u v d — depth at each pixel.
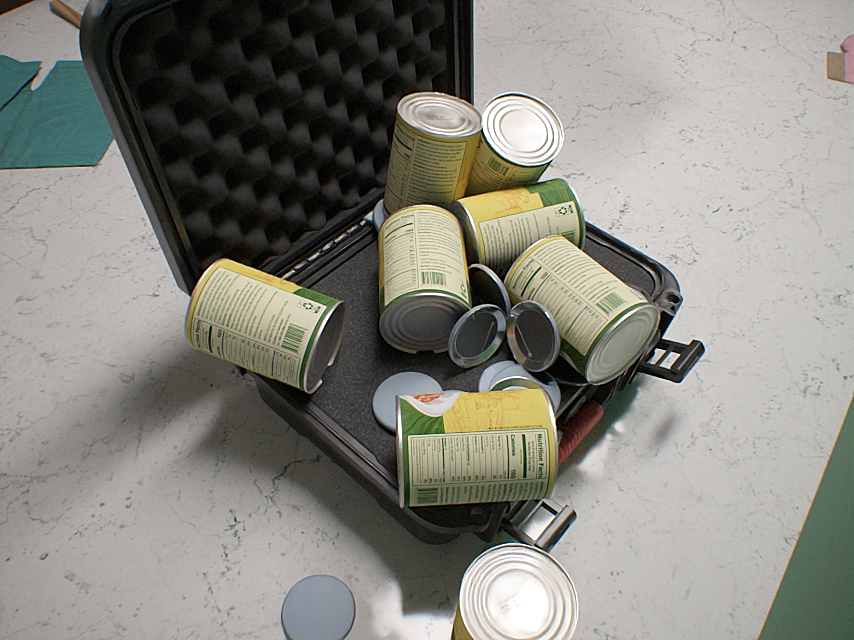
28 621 0.513
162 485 0.588
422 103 0.607
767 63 1.057
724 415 0.648
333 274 0.631
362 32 0.572
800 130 0.946
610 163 0.885
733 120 0.955
